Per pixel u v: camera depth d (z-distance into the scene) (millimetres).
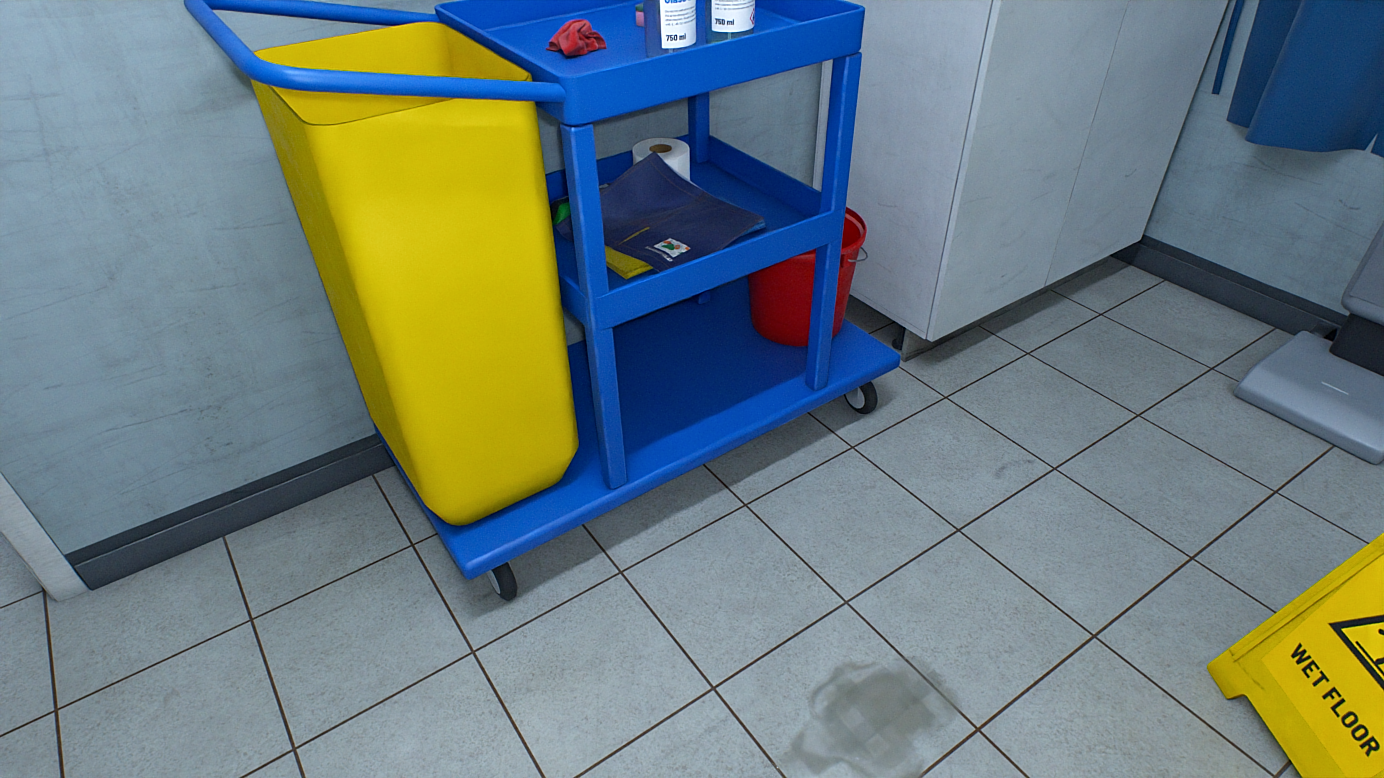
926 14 1642
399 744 1321
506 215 1159
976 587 1536
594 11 1507
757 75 1229
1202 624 1466
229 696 1395
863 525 1660
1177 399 1947
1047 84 1713
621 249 1461
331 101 1298
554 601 1530
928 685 1382
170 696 1398
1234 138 2084
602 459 1498
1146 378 2011
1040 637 1450
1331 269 2016
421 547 1639
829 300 1607
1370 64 1757
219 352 1486
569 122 1100
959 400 1960
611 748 1307
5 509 1418
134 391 1438
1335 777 1175
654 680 1399
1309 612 1240
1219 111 2089
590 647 1452
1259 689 1300
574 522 1490
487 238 1160
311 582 1577
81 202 1257
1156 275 2373
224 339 1479
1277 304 2139
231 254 1413
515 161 1125
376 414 1486
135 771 1299
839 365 1810
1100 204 2098
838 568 1576
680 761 1289
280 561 1619
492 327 1242
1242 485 1727
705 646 1448
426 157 1052
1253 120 1924
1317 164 1960
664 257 1438
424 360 1204
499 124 1085
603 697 1376
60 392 1373
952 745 1301
